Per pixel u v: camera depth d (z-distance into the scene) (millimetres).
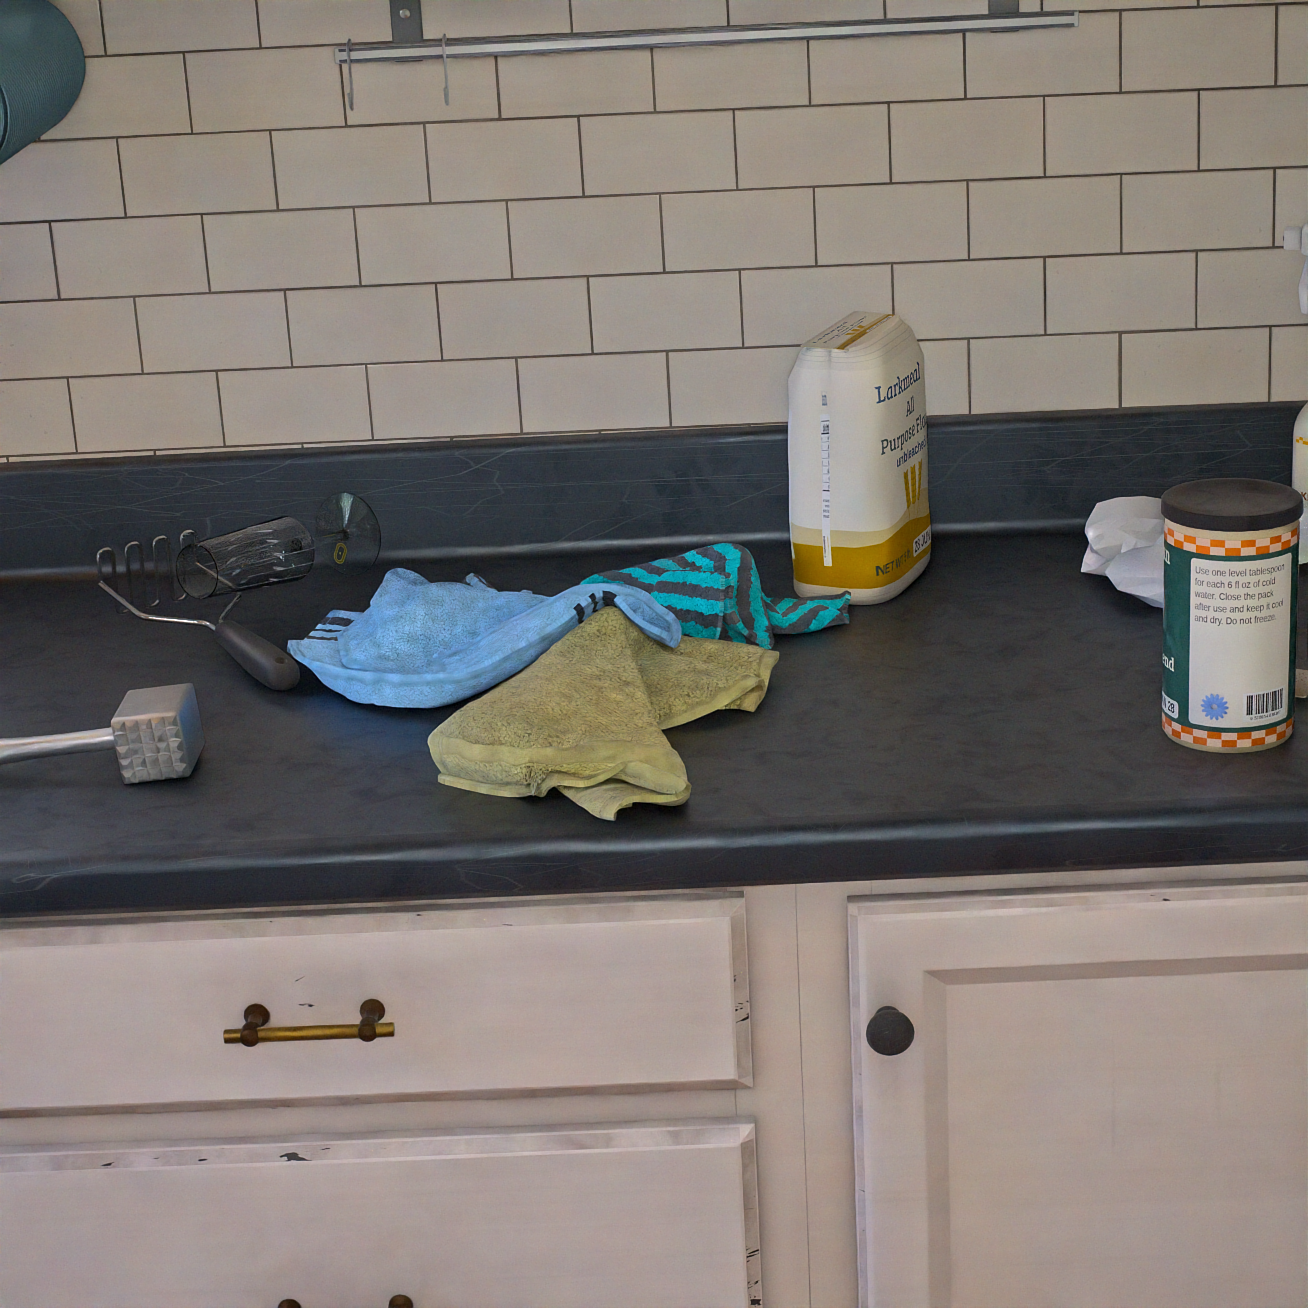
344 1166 1837
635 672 1938
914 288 2273
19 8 2101
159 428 2314
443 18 2202
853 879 1759
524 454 2297
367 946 1784
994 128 2229
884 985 1792
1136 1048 1816
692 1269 1863
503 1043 1807
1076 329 2284
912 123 2228
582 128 2231
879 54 2210
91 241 2262
